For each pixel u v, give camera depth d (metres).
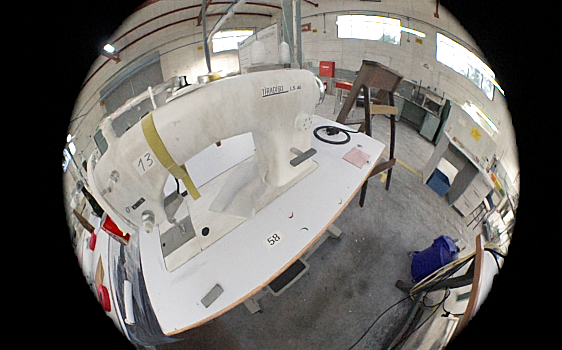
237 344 0.337
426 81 1.697
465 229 0.581
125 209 0.079
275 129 0.227
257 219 0.255
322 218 0.253
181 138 0.123
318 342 0.378
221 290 0.148
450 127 0.760
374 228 0.957
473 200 0.501
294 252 0.208
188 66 3.066
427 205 1.018
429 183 1.185
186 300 0.119
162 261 0.161
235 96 0.146
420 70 1.638
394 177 1.368
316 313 0.551
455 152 0.844
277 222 0.250
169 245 0.192
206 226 0.238
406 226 0.909
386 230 0.925
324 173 0.341
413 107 2.519
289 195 0.296
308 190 0.304
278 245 0.217
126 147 0.066
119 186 0.066
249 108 0.170
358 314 0.493
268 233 0.234
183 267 0.166
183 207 0.269
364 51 2.591
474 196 0.483
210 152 0.439
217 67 4.022
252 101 0.167
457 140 0.683
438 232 0.752
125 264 0.101
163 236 0.204
